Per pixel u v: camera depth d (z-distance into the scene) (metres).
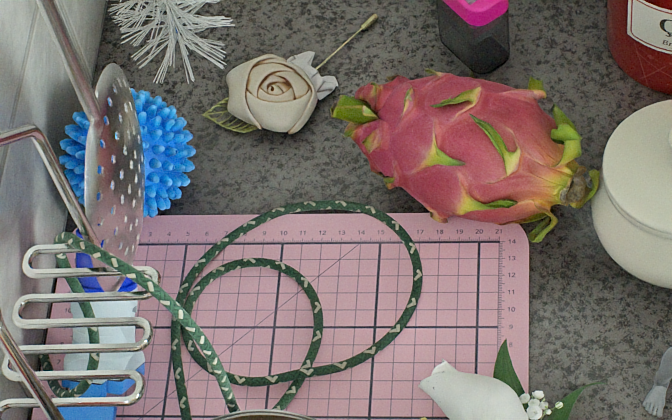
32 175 0.857
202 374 0.848
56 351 0.685
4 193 0.815
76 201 0.683
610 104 0.917
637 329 0.838
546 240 0.873
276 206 0.905
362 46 0.960
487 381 0.794
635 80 0.922
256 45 0.969
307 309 0.862
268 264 0.875
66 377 0.677
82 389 0.798
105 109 0.746
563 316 0.847
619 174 0.806
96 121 0.737
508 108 0.839
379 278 0.868
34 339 0.857
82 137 0.864
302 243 0.885
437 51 0.952
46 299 0.699
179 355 0.851
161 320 0.869
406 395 0.828
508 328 0.843
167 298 0.691
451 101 0.836
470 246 0.872
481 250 0.870
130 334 0.831
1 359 0.808
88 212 0.732
